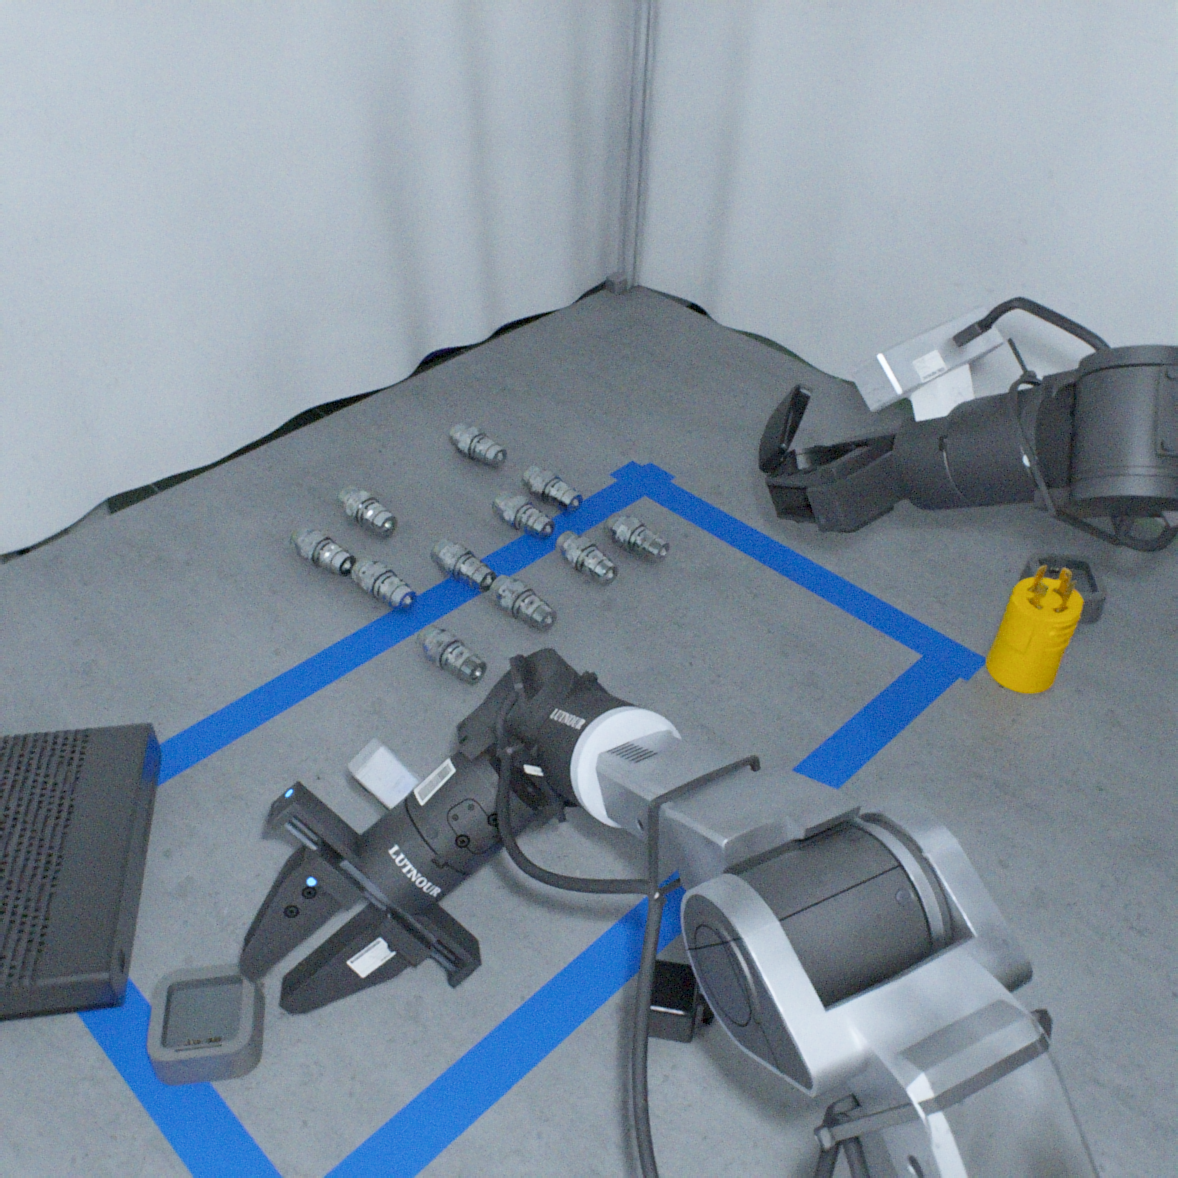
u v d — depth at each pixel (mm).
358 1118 654
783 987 381
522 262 1286
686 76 1222
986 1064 360
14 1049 678
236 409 1104
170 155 938
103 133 887
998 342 637
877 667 931
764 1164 642
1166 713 903
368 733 864
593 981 721
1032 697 912
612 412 1193
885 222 1133
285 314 1105
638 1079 470
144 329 993
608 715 563
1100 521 1081
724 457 1140
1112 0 902
